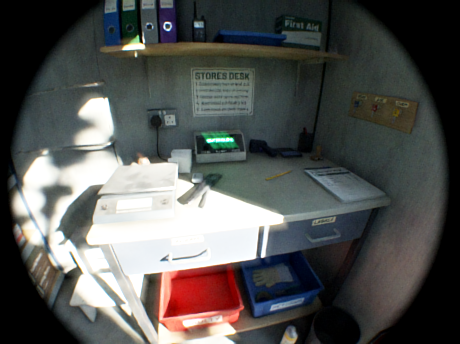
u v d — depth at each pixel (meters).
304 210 0.605
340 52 0.856
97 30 0.729
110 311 1.121
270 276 1.196
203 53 0.793
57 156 0.934
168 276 1.118
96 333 0.978
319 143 1.117
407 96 0.576
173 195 0.588
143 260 0.589
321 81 1.030
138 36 0.601
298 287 1.146
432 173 0.520
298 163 0.954
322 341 0.977
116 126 0.937
